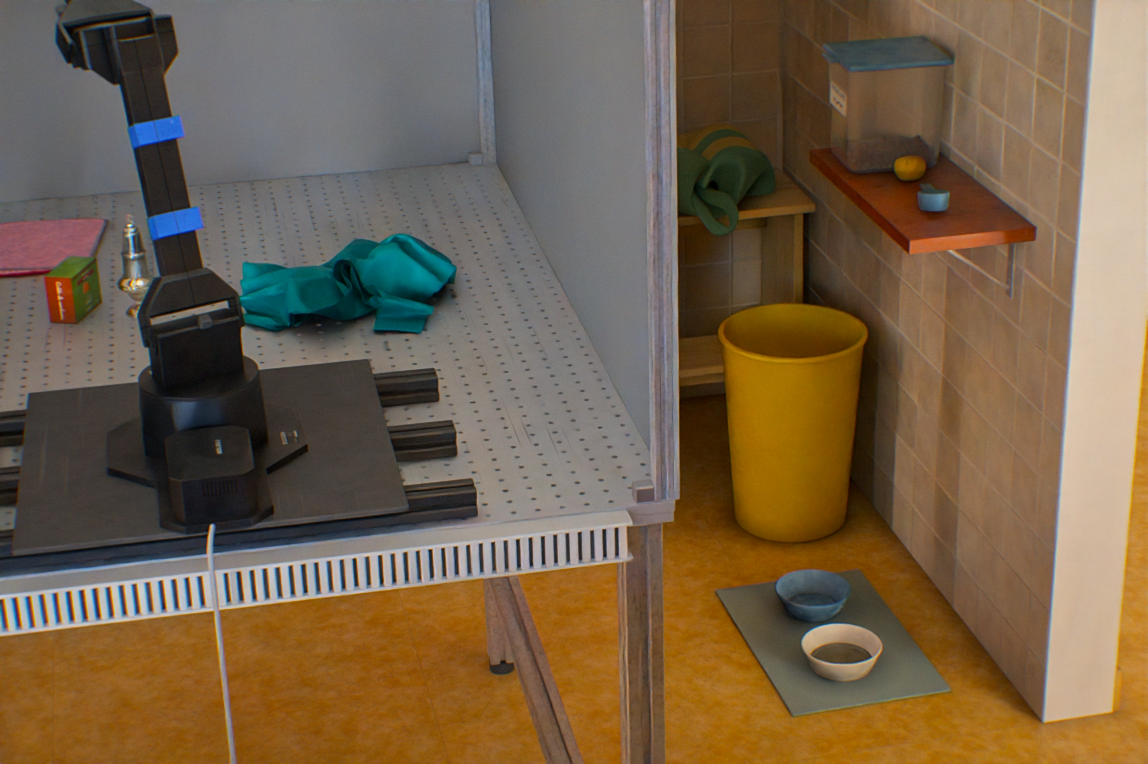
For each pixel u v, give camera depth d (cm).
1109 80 290.2
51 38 299.4
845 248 399.1
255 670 352.7
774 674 346.1
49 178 307.3
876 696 339.2
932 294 357.1
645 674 224.4
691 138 422.8
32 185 307.2
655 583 219.1
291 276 261.5
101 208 303.8
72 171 307.5
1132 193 297.9
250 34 304.6
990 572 345.6
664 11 194.0
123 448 218.9
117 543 202.6
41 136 304.6
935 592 370.0
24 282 277.2
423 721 337.0
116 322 263.3
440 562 208.8
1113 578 323.6
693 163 401.4
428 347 253.1
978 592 352.4
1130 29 287.9
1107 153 294.6
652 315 206.0
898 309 374.3
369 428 223.8
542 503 214.7
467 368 246.9
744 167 403.1
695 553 385.6
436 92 313.3
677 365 208.6
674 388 209.5
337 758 328.1
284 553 207.1
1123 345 307.5
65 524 205.5
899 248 370.3
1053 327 310.2
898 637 355.7
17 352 255.3
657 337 206.9
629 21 211.9
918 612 363.9
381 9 306.8
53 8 297.8
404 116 313.8
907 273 367.8
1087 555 320.8
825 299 415.1
